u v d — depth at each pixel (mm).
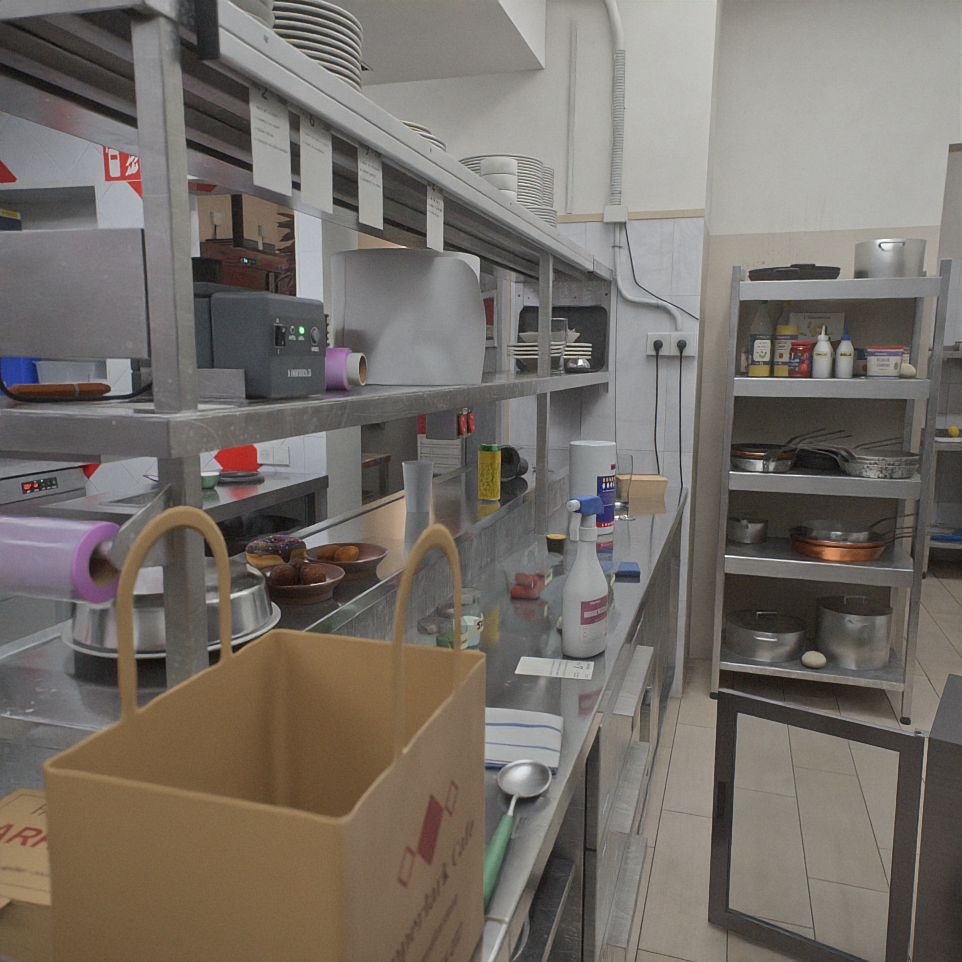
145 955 506
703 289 3374
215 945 489
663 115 3129
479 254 2539
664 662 3138
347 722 753
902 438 3464
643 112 3148
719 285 3622
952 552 5772
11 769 885
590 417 3366
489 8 2686
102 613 1003
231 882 480
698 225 3145
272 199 1595
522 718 1125
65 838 512
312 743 767
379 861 503
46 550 722
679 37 3077
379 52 3079
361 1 2645
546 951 1088
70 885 516
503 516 2097
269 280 5396
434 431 1562
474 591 1441
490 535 2000
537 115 3265
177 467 795
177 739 635
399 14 2740
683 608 3361
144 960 507
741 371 3512
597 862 1268
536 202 2521
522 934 1093
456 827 647
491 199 1605
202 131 1156
